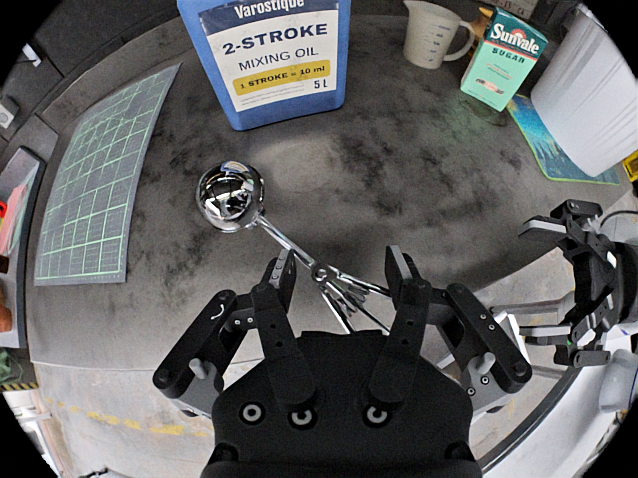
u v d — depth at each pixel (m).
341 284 0.232
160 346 0.213
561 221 0.113
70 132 0.348
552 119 0.276
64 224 0.262
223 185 0.141
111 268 0.238
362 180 0.265
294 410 0.053
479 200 0.256
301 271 0.237
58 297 0.226
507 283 1.063
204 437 0.861
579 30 0.109
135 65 0.351
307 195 0.261
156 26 0.292
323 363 0.071
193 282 0.235
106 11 0.186
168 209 0.261
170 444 0.827
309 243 0.245
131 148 0.296
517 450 0.217
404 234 0.245
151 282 0.235
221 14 0.127
